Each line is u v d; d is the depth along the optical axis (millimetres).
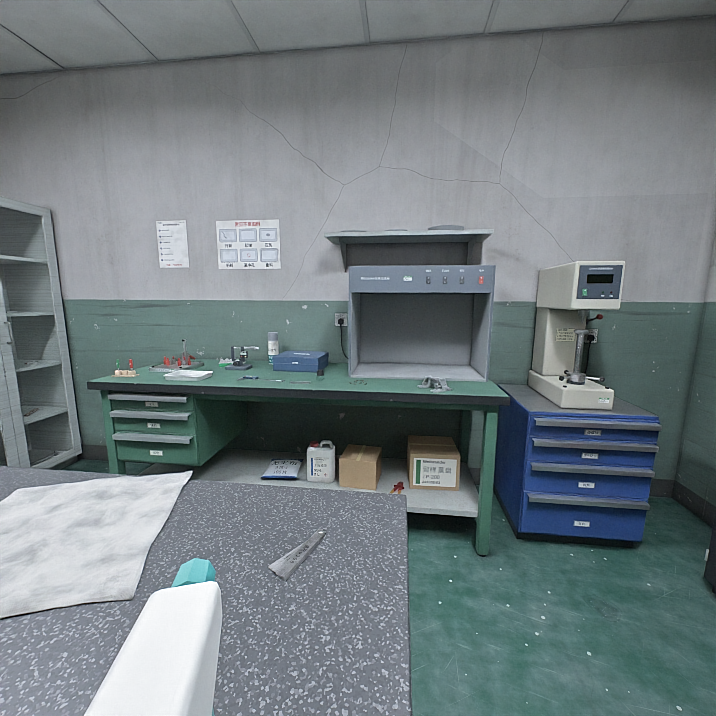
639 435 1573
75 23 1819
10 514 565
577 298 1592
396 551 488
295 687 316
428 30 1854
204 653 107
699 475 1962
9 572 442
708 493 1902
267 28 1842
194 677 97
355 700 306
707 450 1915
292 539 512
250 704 303
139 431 1774
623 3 1679
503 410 2027
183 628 113
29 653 345
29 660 339
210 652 116
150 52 2025
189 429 1727
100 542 500
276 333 2177
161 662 100
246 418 2293
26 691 312
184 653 103
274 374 1893
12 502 597
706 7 1698
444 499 1771
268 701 305
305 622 380
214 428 1897
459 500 1763
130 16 1770
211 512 576
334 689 315
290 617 386
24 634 365
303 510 583
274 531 529
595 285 1574
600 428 1588
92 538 506
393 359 2183
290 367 1964
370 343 2184
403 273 1709
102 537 510
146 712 86
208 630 115
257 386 1627
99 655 344
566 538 1743
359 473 1854
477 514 1671
